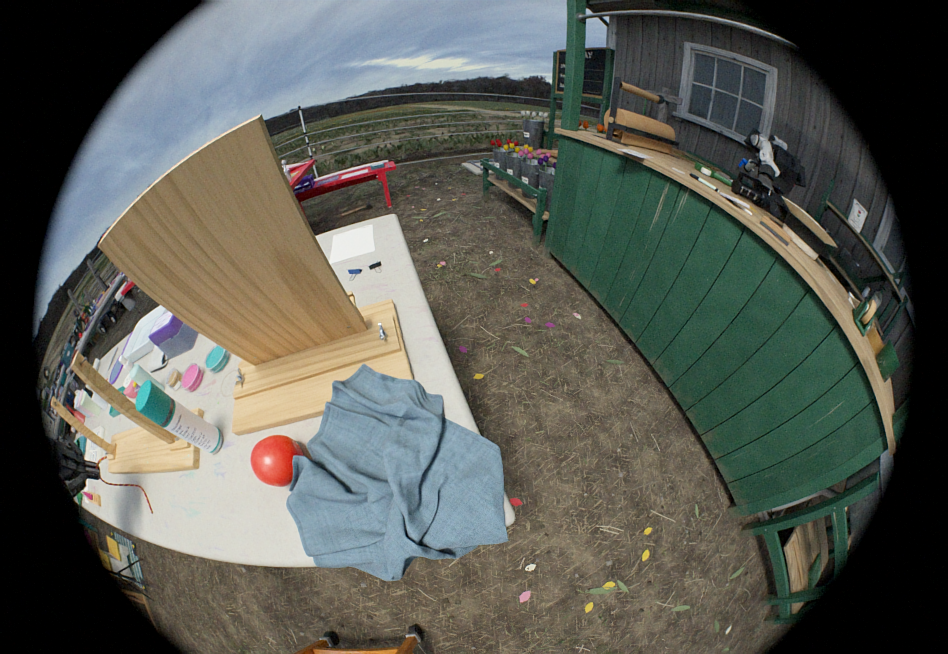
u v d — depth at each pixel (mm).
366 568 216
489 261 1732
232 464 242
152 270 111
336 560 188
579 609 526
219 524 179
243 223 143
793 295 381
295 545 191
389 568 192
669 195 724
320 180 2098
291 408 290
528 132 1843
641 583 548
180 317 173
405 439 265
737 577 387
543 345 1282
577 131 1064
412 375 342
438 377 340
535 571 654
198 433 215
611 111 832
